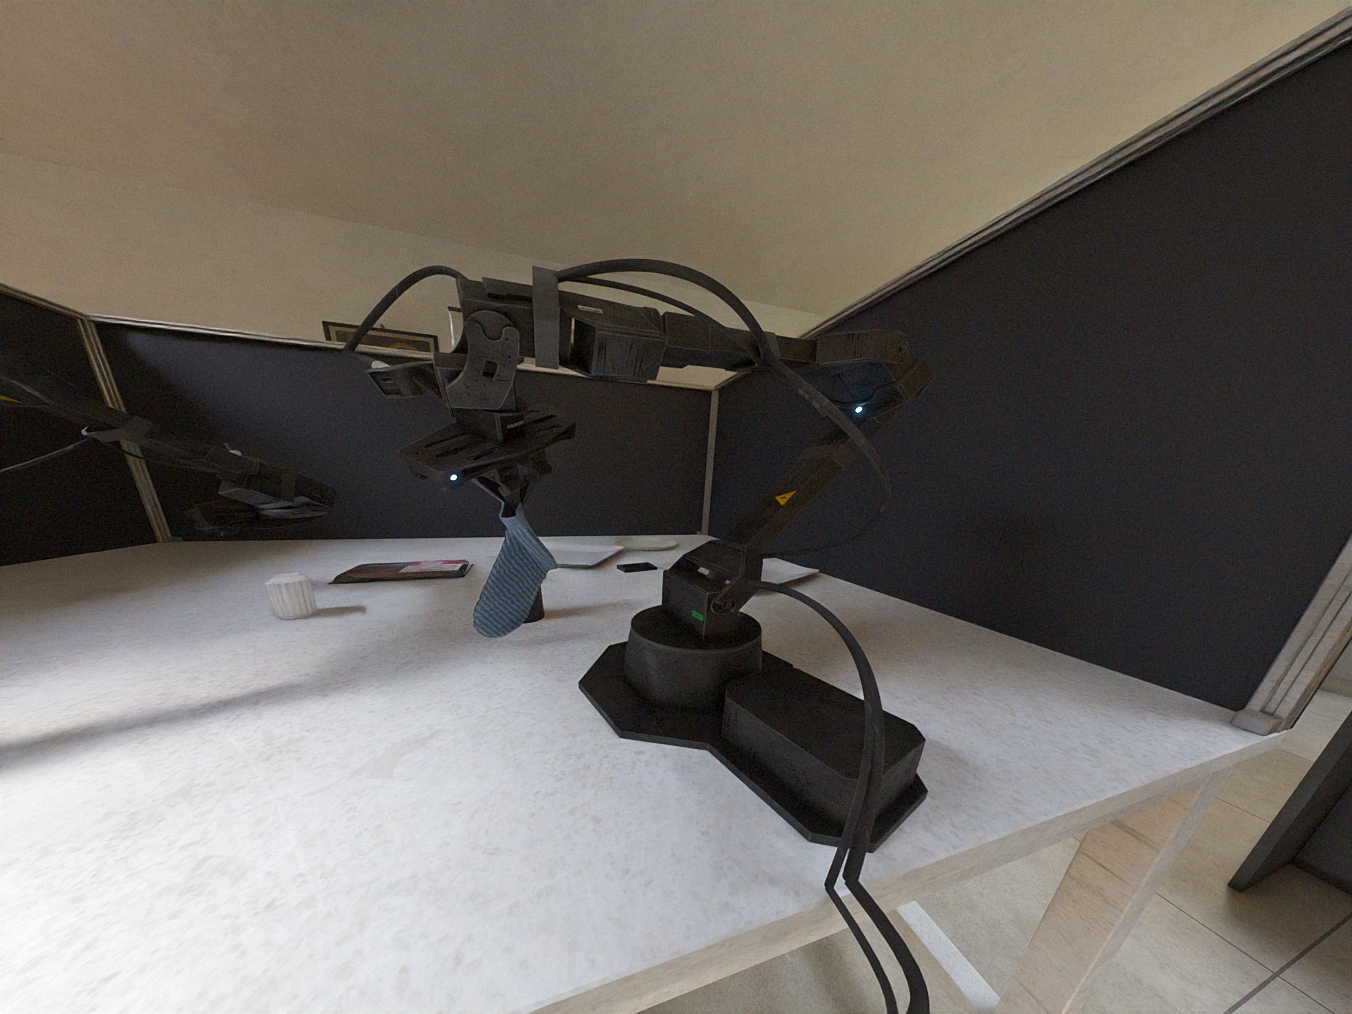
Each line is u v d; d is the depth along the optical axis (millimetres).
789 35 844
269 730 279
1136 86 928
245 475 457
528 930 159
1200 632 356
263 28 858
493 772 245
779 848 198
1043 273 455
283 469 499
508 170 1230
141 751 255
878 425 347
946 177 1210
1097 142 1077
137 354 909
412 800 222
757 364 277
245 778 235
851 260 1659
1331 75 286
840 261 1669
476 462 268
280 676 355
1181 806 336
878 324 684
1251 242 321
